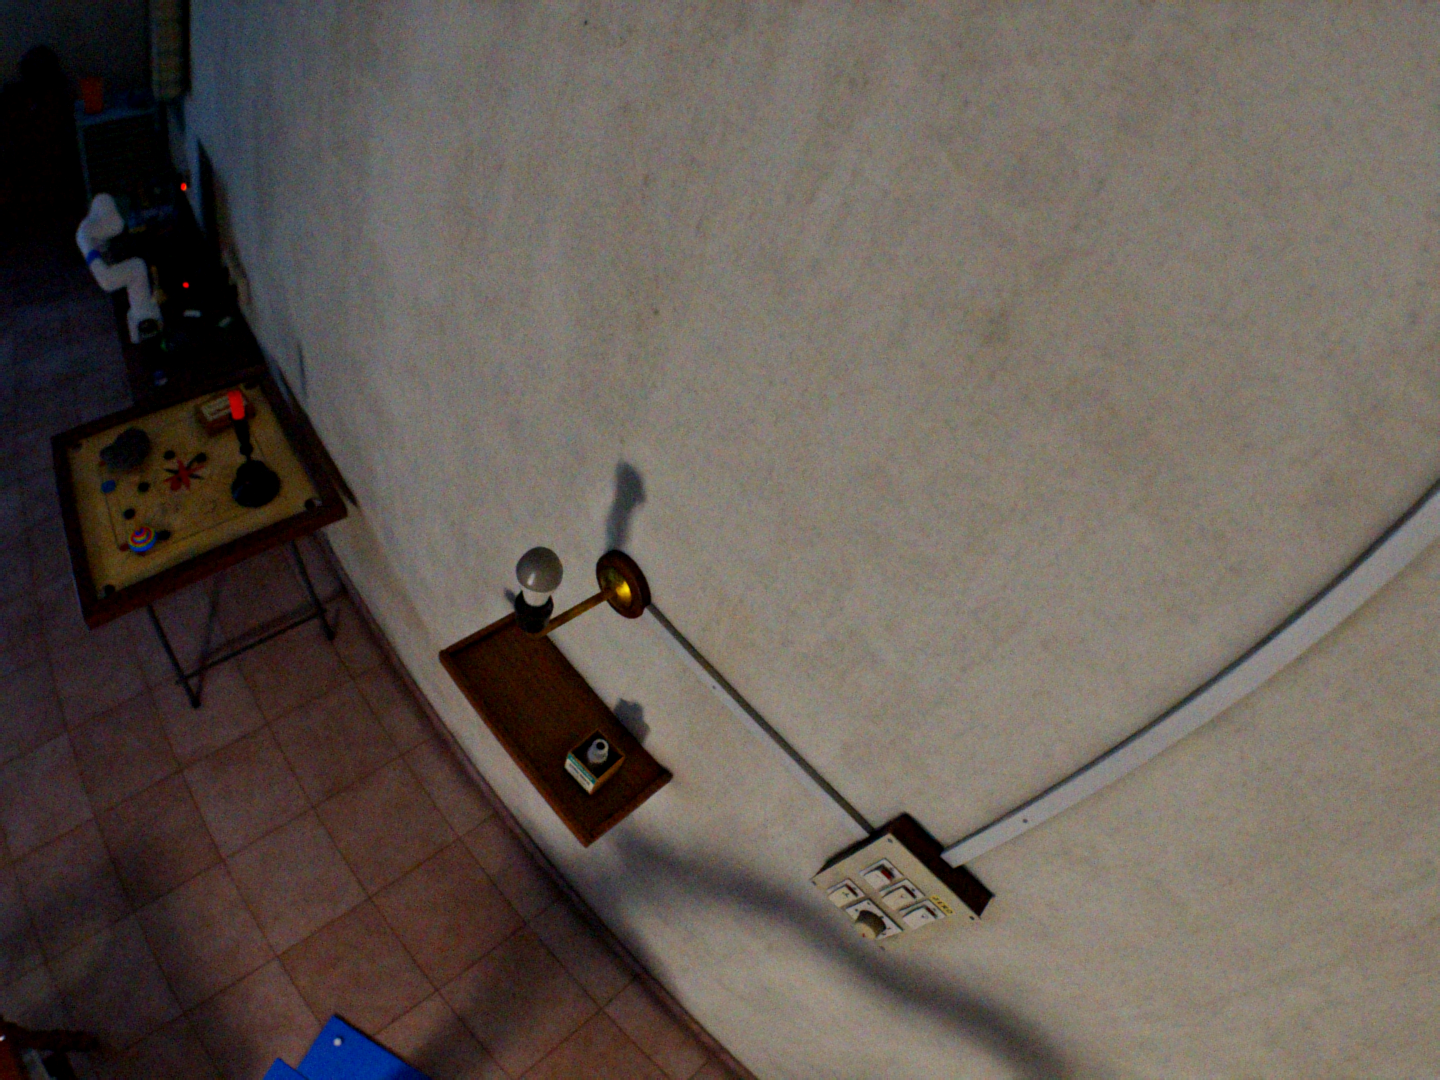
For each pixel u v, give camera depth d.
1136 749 0.395
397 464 1.182
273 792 1.496
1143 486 0.348
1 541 1.520
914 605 0.499
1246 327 0.276
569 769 0.833
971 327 0.387
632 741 0.908
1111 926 0.469
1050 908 0.511
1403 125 0.180
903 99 0.351
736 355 0.524
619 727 0.917
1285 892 0.346
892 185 0.381
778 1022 1.053
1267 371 0.276
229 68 1.309
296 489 1.463
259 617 1.816
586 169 0.553
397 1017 1.243
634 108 0.489
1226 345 0.287
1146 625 0.375
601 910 1.474
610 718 0.922
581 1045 1.350
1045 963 0.539
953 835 0.562
